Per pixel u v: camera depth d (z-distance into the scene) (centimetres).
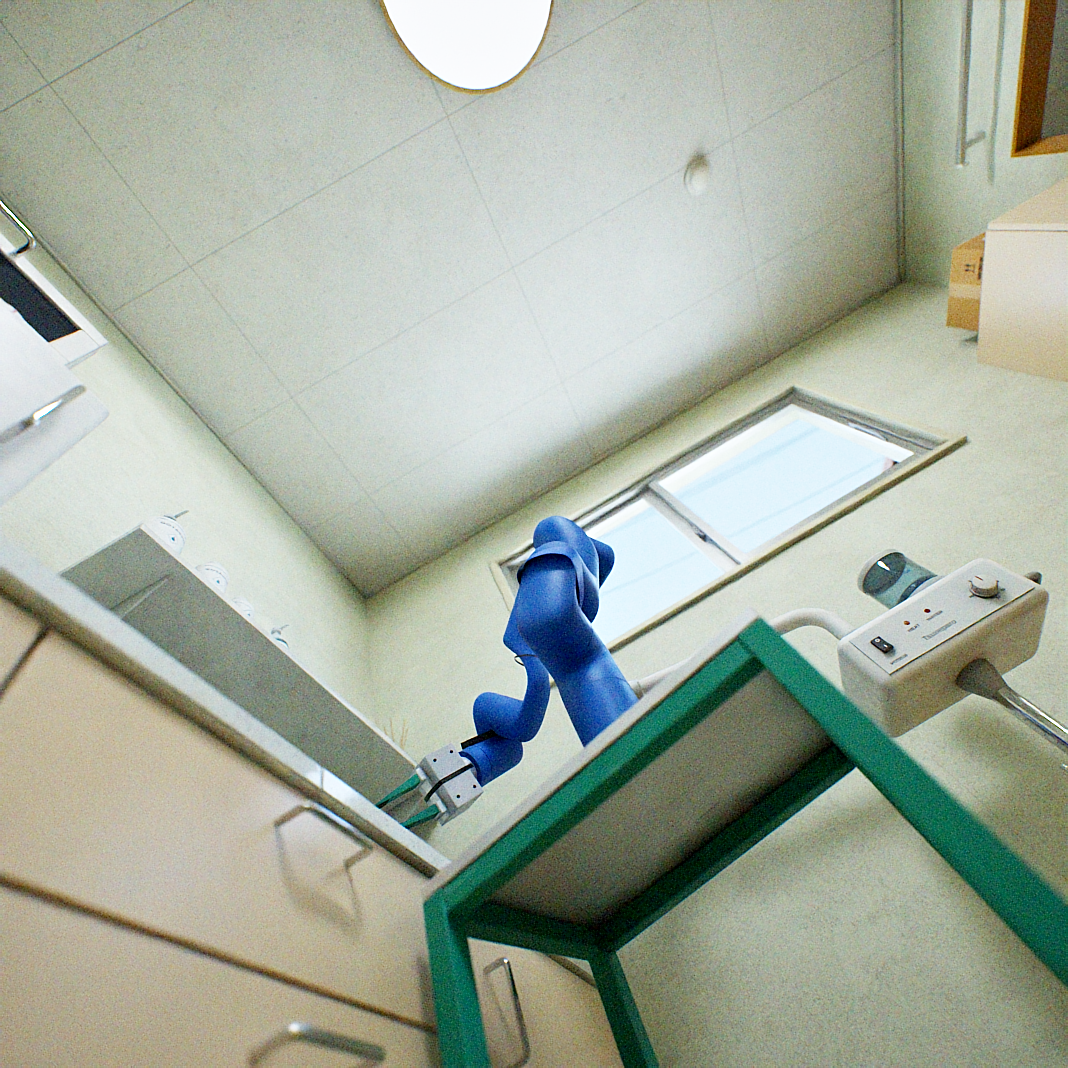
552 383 217.7
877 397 191.8
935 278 227.3
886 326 221.6
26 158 142.7
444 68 153.7
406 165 167.9
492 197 179.2
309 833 49.5
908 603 92.5
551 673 81.6
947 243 214.9
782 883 101.9
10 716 31.1
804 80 190.1
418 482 221.6
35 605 36.0
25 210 147.5
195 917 34.8
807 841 105.0
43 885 28.1
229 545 155.9
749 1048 87.9
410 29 147.3
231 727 46.0
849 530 154.8
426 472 220.5
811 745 64.1
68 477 111.1
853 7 183.4
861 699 95.0
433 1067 47.8
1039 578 91.0
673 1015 94.8
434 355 198.6
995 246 158.2
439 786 90.4
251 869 41.1
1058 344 156.9
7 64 133.7
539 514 229.7
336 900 48.0
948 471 155.1
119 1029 27.7
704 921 102.7
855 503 159.0
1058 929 27.9
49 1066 24.5
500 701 103.1
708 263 212.5
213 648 101.8
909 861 96.4
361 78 154.7
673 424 236.5
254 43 144.8
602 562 106.3
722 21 174.1
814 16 181.2
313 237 169.9
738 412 219.7
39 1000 25.4
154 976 30.6
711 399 238.1
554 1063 68.8
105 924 29.8
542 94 169.4
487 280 191.4
